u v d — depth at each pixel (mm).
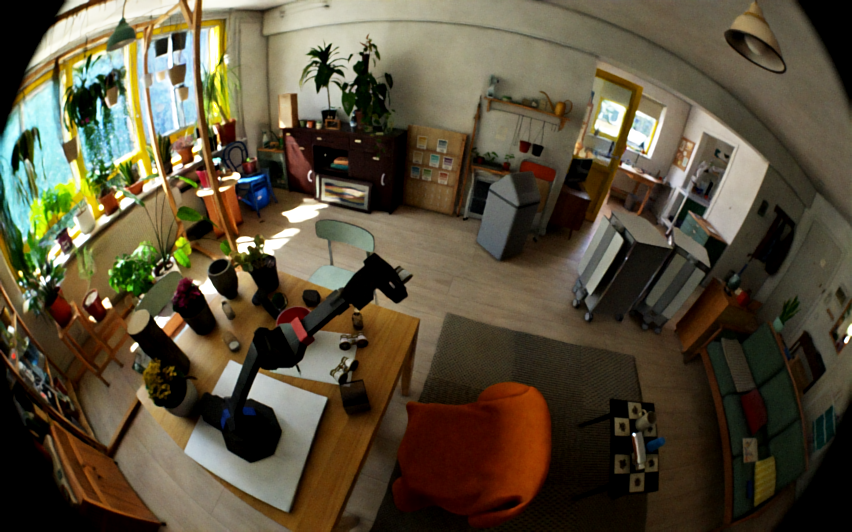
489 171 2848
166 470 684
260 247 961
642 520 738
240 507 739
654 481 717
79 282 889
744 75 742
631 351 1862
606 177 3186
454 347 1818
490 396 1052
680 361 1749
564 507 948
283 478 511
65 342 489
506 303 2204
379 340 970
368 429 704
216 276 869
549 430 682
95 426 526
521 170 2699
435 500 807
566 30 1689
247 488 448
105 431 570
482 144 2693
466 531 874
